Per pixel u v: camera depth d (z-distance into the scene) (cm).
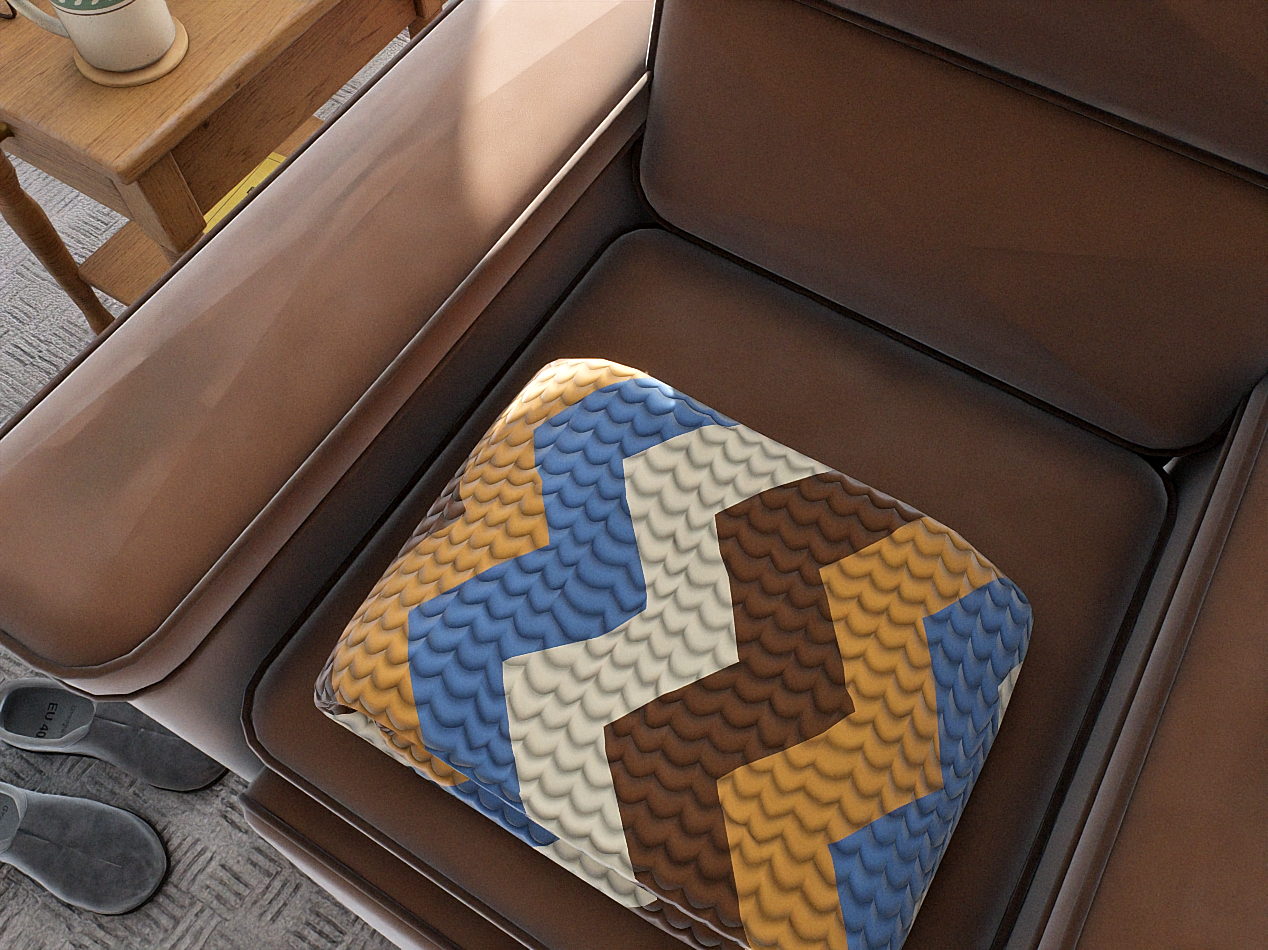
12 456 62.9
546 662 61.9
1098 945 51.7
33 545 59.9
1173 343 71.1
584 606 63.6
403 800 68.8
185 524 61.1
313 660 73.0
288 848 77.9
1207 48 56.9
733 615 65.0
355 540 79.6
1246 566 61.2
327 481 67.9
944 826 62.8
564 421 69.7
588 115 78.8
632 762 60.4
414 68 79.4
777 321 86.9
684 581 65.8
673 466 68.2
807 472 69.0
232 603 64.8
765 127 76.1
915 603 65.1
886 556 66.5
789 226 80.3
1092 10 58.8
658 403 69.6
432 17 111.4
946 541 67.4
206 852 110.5
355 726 67.7
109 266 127.9
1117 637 77.0
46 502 61.1
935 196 72.1
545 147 76.4
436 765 64.5
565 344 86.1
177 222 92.9
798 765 60.1
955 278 75.1
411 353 69.2
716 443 69.5
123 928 106.9
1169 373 72.9
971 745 64.8
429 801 68.6
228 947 106.2
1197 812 53.8
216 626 64.4
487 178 74.2
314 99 102.8
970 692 65.4
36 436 63.5
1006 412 83.3
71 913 107.5
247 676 74.8
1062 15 60.1
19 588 59.1
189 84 86.7
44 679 113.8
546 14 81.4
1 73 87.1
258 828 78.7
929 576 66.0
